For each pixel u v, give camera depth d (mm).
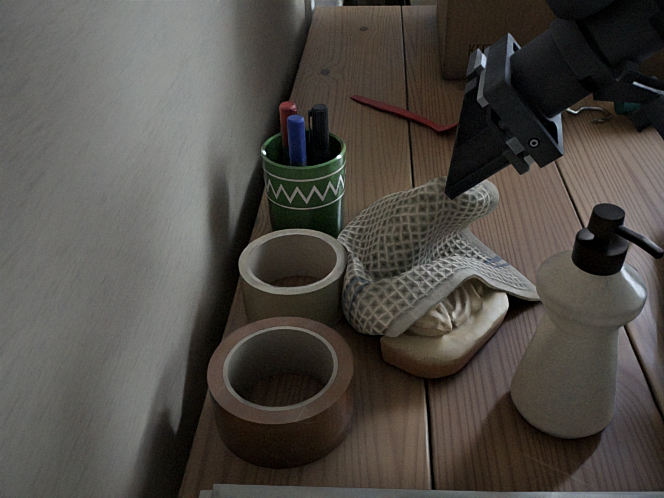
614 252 395
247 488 410
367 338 562
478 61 506
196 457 470
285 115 625
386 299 518
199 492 447
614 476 448
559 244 663
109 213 379
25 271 289
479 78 499
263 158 625
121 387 400
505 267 624
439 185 557
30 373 294
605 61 456
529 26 947
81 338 345
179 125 509
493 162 533
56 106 314
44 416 307
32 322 295
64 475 327
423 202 562
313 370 522
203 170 581
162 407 478
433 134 864
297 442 445
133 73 412
